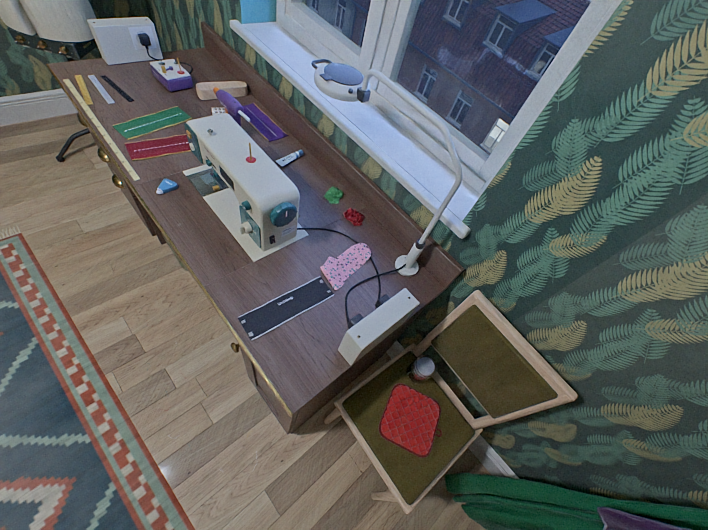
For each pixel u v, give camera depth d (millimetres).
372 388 1108
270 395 1149
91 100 1158
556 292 822
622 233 652
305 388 792
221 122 956
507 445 1301
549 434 1089
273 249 993
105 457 1192
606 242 682
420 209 1038
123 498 1143
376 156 1023
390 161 1012
